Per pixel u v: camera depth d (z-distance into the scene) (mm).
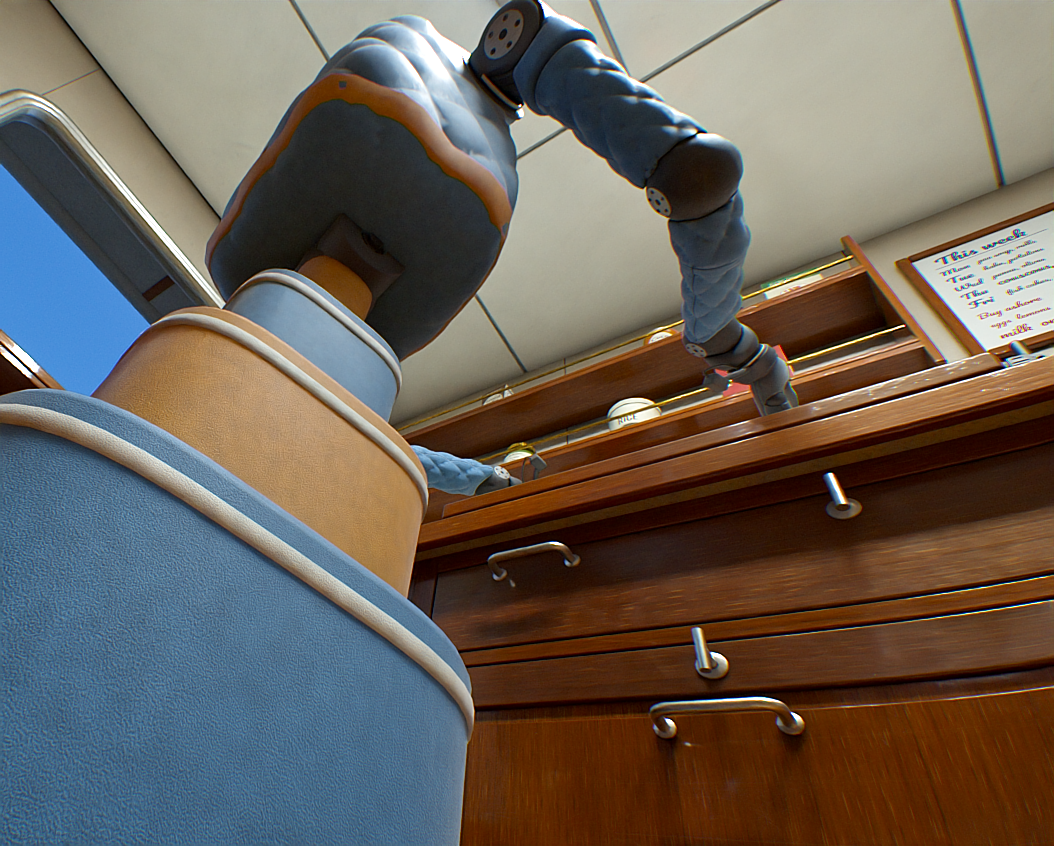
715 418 1292
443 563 937
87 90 1738
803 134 1471
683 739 586
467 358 2086
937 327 1282
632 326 1867
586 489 813
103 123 1742
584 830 582
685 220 776
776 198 1566
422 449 1129
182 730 236
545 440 1528
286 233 788
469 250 743
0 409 292
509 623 789
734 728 568
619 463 813
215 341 422
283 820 240
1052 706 449
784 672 573
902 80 1362
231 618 270
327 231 760
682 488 740
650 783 577
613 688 654
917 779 471
